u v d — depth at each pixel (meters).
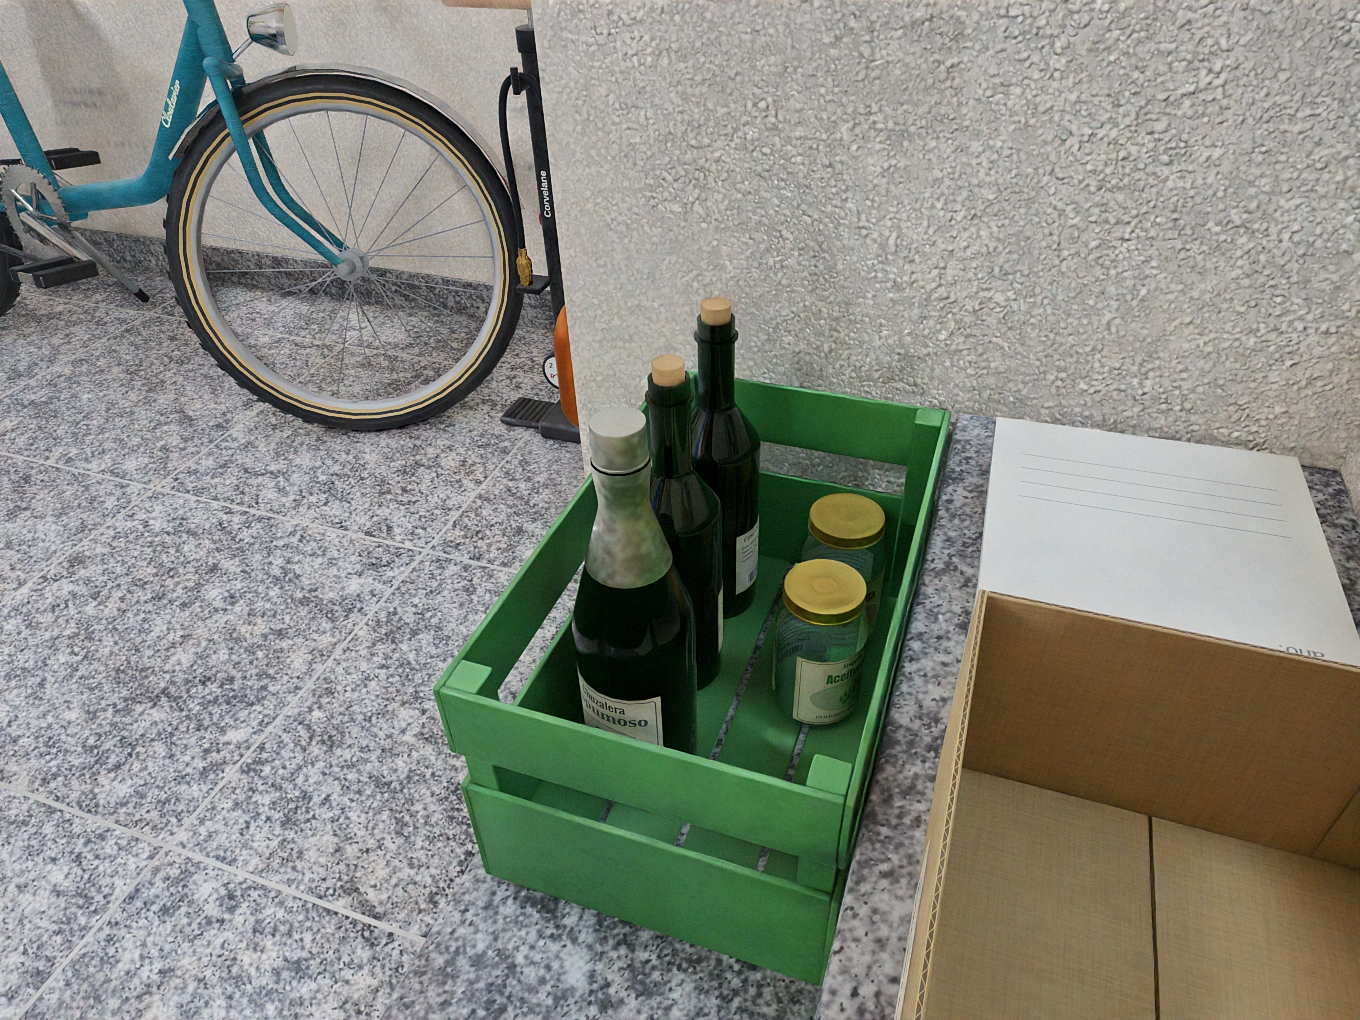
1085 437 0.699
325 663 1.080
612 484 0.550
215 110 1.300
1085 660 0.436
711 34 0.687
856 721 0.759
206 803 0.934
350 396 1.559
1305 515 0.619
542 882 0.644
